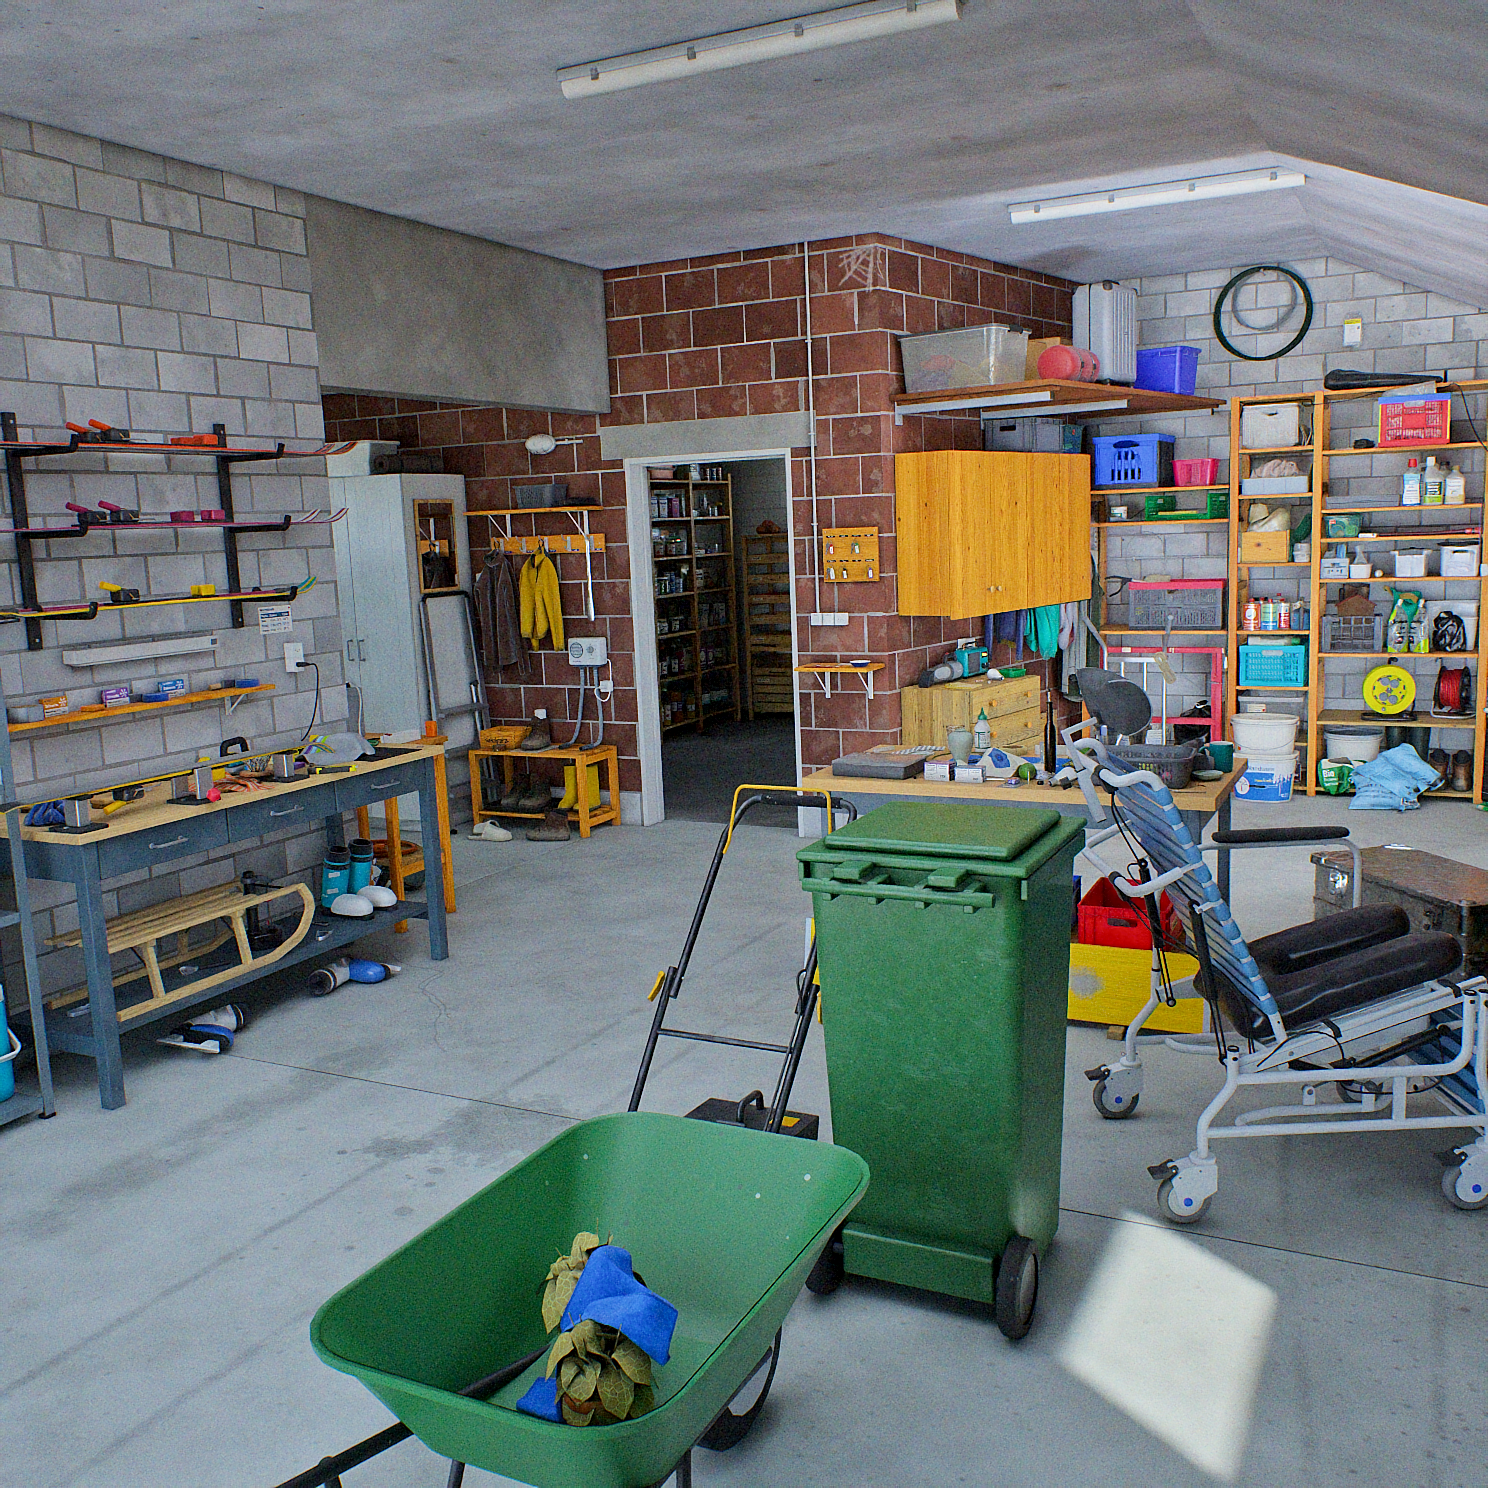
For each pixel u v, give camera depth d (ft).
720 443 24.172
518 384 22.582
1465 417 25.757
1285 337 26.903
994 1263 9.442
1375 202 18.960
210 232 16.982
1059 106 15.827
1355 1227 10.683
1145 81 15.028
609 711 26.054
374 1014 16.362
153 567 16.403
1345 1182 11.393
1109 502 28.868
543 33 12.838
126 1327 10.000
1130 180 19.547
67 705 15.449
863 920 9.512
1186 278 27.537
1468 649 25.414
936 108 15.709
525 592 25.759
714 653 38.450
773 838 24.624
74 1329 10.001
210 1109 13.802
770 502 40.102
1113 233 23.268
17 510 14.765
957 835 9.494
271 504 17.995
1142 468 26.851
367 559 25.706
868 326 22.658
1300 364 26.857
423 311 20.477
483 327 21.734
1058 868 9.617
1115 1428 8.464
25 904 13.441
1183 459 28.086
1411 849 17.454
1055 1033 10.062
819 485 23.469
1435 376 24.509
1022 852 9.329
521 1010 16.294
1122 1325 9.527
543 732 26.052
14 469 14.719
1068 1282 10.085
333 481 25.780
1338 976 10.975
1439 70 11.755
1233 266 26.990
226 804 14.898
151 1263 10.880
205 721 17.161
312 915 16.663
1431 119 13.451
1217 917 10.645
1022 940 9.110
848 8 12.441
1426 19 10.580
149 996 15.074
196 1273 10.703
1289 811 25.095
